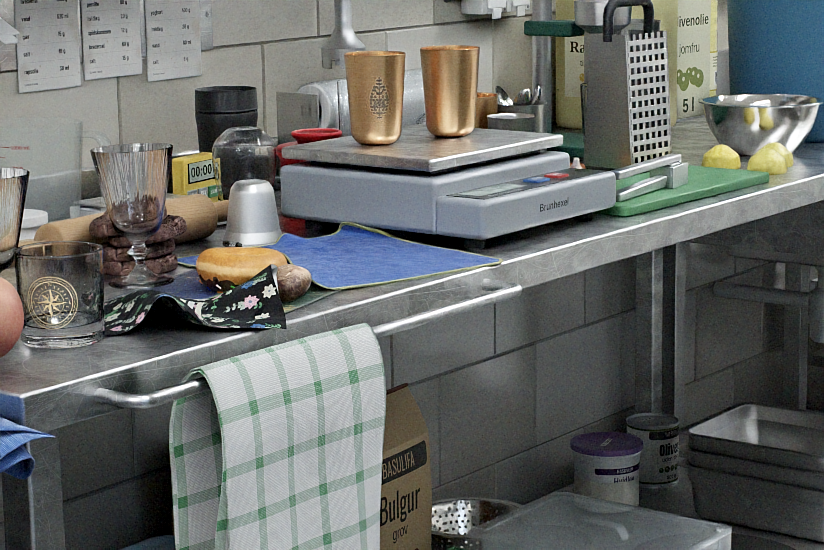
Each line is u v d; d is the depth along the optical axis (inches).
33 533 68.89
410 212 93.19
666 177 105.88
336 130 103.92
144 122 108.35
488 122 114.59
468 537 121.61
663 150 113.37
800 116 120.40
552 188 95.07
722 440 133.64
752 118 120.06
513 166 97.11
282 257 83.29
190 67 110.55
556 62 137.95
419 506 119.08
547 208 94.79
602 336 149.77
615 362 151.73
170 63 109.25
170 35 109.02
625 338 152.56
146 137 108.59
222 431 70.19
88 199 101.70
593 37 111.46
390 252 91.15
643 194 104.15
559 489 144.19
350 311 80.23
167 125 109.81
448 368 133.97
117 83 106.61
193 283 84.65
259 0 114.82
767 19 127.77
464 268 87.01
